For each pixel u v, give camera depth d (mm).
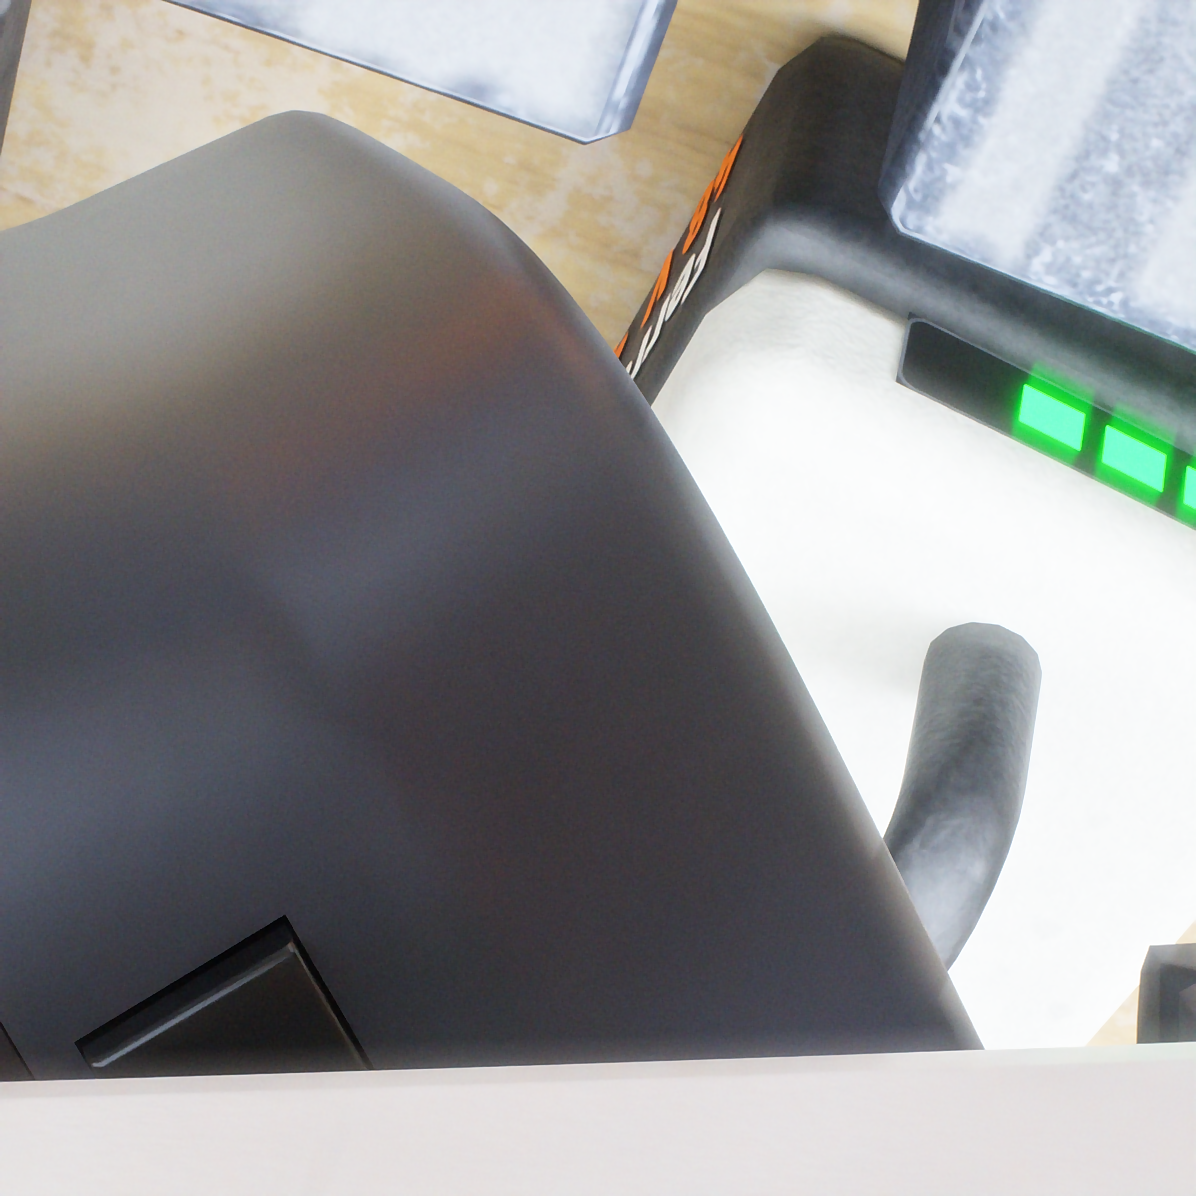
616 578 108
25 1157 74
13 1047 102
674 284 440
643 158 457
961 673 391
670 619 109
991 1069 77
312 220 123
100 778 102
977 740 383
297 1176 72
